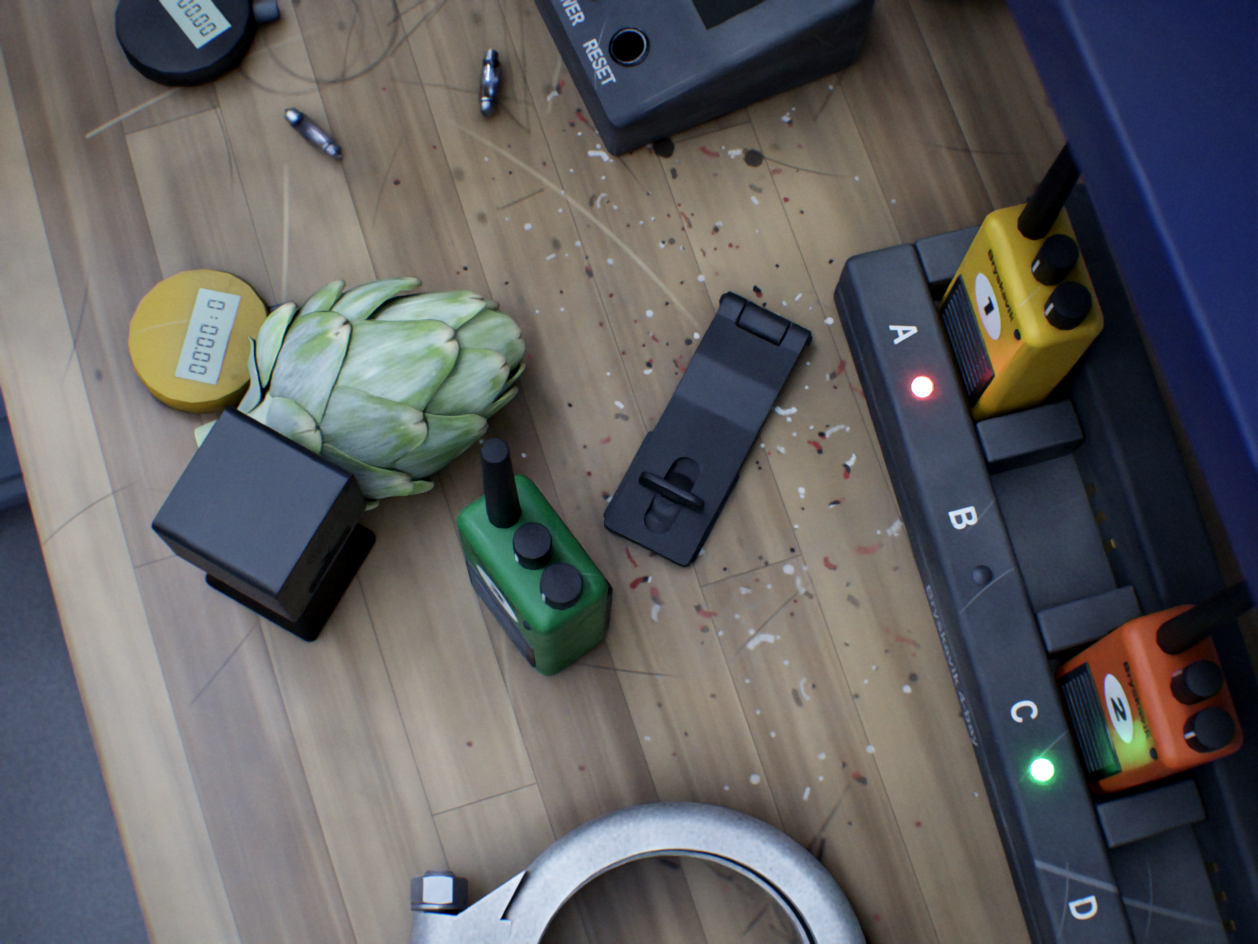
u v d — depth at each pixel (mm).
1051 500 821
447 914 760
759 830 755
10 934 1644
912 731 817
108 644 813
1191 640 667
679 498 828
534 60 887
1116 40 348
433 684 814
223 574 734
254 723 807
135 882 790
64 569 820
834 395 852
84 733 1691
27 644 1709
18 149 867
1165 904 780
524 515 719
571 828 802
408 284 782
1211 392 337
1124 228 353
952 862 804
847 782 811
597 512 835
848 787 810
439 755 807
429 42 887
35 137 869
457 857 797
